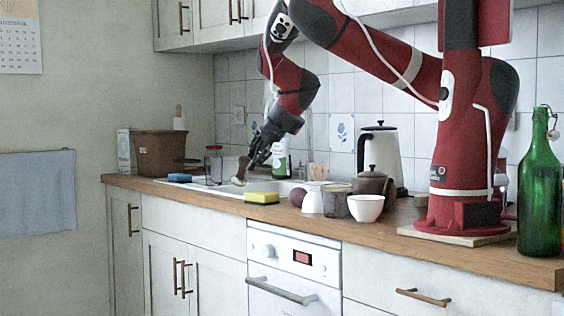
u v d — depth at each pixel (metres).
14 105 2.794
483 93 1.432
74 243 2.972
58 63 2.886
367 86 2.406
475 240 1.370
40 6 2.831
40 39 2.838
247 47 2.953
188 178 2.615
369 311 1.618
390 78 1.606
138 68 3.093
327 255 1.727
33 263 2.877
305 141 2.731
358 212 1.656
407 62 1.585
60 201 2.856
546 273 1.199
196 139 3.287
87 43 2.952
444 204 1.451
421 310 1.477
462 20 1.427
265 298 1.991
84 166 2.976
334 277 1.709
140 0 3.080
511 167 1.936
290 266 1.867
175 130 2.883
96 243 3.030
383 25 2.210
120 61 3.042
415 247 1.454
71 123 2.932
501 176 1.658
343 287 1.692
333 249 1.717
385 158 2.067
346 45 1.550
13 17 2.763
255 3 2.414
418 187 2.236
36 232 2.801
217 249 2.216
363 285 1.629
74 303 2.990
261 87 2.969
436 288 1.437
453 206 1.439
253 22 2.419
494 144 1.427
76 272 2.986
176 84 3.208
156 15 3.070
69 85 2.918
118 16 3.025
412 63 1.590
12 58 2.770
